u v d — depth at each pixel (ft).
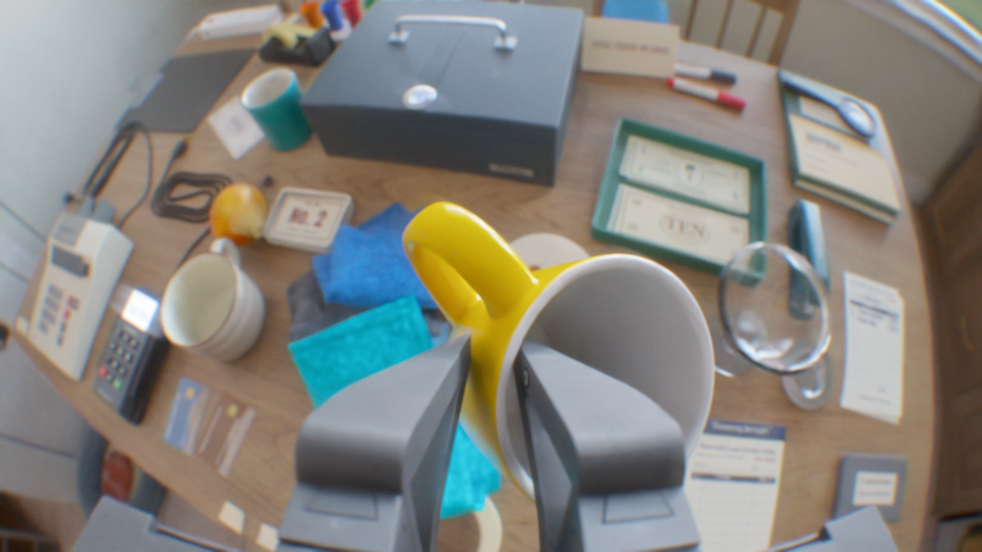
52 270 1.637
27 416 2.704
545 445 0.357
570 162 1.736
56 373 1.515
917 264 1.371
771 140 1.723
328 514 0.205
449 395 0.354
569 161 1.738
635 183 1.651
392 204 1.705
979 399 2.277
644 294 0.525
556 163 1.602
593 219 1.504
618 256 0.446
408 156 1.738
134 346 1.397
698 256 1.407
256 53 2.385
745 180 1.591
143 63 3.605
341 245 1.390
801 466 1.130
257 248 1.696
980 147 2.573
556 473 0.335
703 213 1.556
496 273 0.422
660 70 1.914
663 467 0.216
